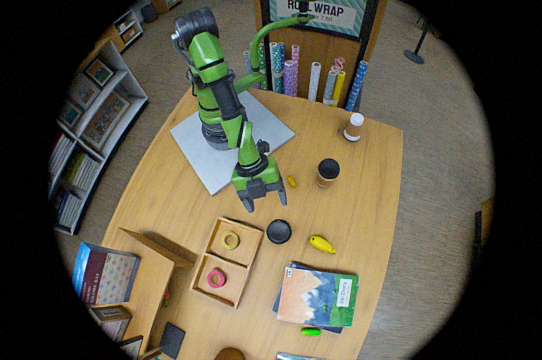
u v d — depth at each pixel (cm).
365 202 64.1
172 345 47.7
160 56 233.3
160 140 78.8
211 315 52.9
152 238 62.9
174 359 45.6
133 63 237.1
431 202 135.7
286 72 85.9
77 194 144.3
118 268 39.2
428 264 117.9
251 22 250.3
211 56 26.5
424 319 102.0
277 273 57.3
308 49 96.4
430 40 237.1
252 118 78.2
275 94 84.5
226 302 52.5
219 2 302.8
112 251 38.7
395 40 226.7
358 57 88.5
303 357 46.1
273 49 88.5
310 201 65.4
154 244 57.9
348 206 64.0
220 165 70.9
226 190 68.4
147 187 70.6
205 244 61.7
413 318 103.9
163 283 45.2
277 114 79.9
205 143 75.0
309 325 50.7
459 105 176.0
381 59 205.1
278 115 79.7
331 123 77.0
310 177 68.6
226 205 66.4
